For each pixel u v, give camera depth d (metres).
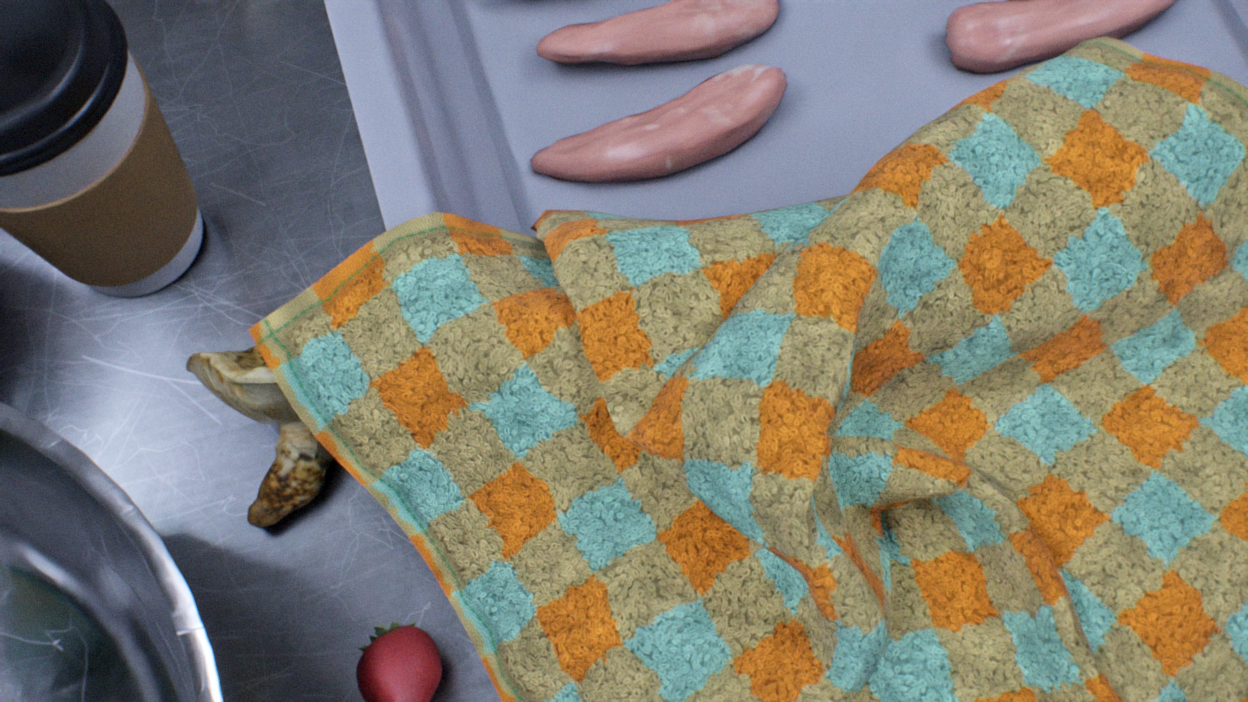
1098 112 0.358
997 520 0.340
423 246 0.363
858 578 0.315
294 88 0.473
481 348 0.350
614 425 0.356
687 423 0.323
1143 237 0.354
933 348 0.354
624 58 0.455
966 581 0.358
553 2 0.480
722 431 0.318
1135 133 0.355
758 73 0.438
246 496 0.411
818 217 0.359
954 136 0.348
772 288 0.330
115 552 0.341
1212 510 0.361
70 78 0.348
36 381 0.431
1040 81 0.364
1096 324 0.364
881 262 0.331
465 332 0.352
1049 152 0.353
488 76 0.468
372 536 0.403
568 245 0.355
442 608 0.393
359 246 0.445
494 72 0.469
